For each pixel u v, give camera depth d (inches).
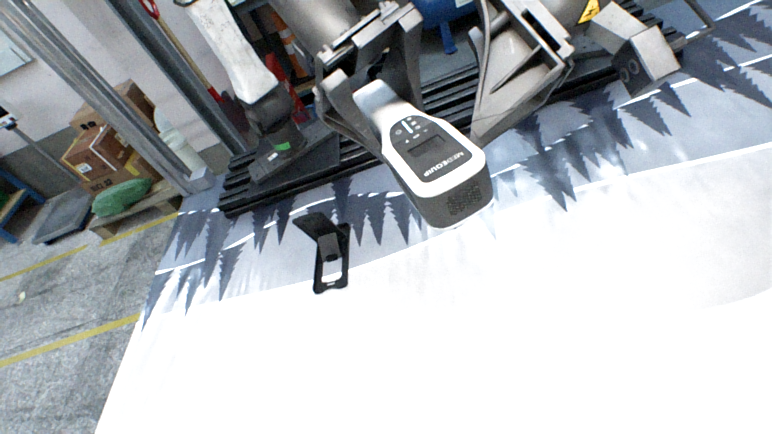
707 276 17.09
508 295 19.76
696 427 14.07
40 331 94.53
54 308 98.70
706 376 14.89
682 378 15.11
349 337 21.46
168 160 34.70
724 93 22.99
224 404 21.56
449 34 107.53
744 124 21.21
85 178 107.65
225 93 84.92
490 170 25.70
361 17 12.94
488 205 13.23
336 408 19.19
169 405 22.82
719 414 14.07
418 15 12.91
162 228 104.77
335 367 20.61
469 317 19.75
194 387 23.01
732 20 26.62
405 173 13.14
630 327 16.88
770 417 13.56
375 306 22.15
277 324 23.81
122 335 83.10
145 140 32.96
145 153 33.83
